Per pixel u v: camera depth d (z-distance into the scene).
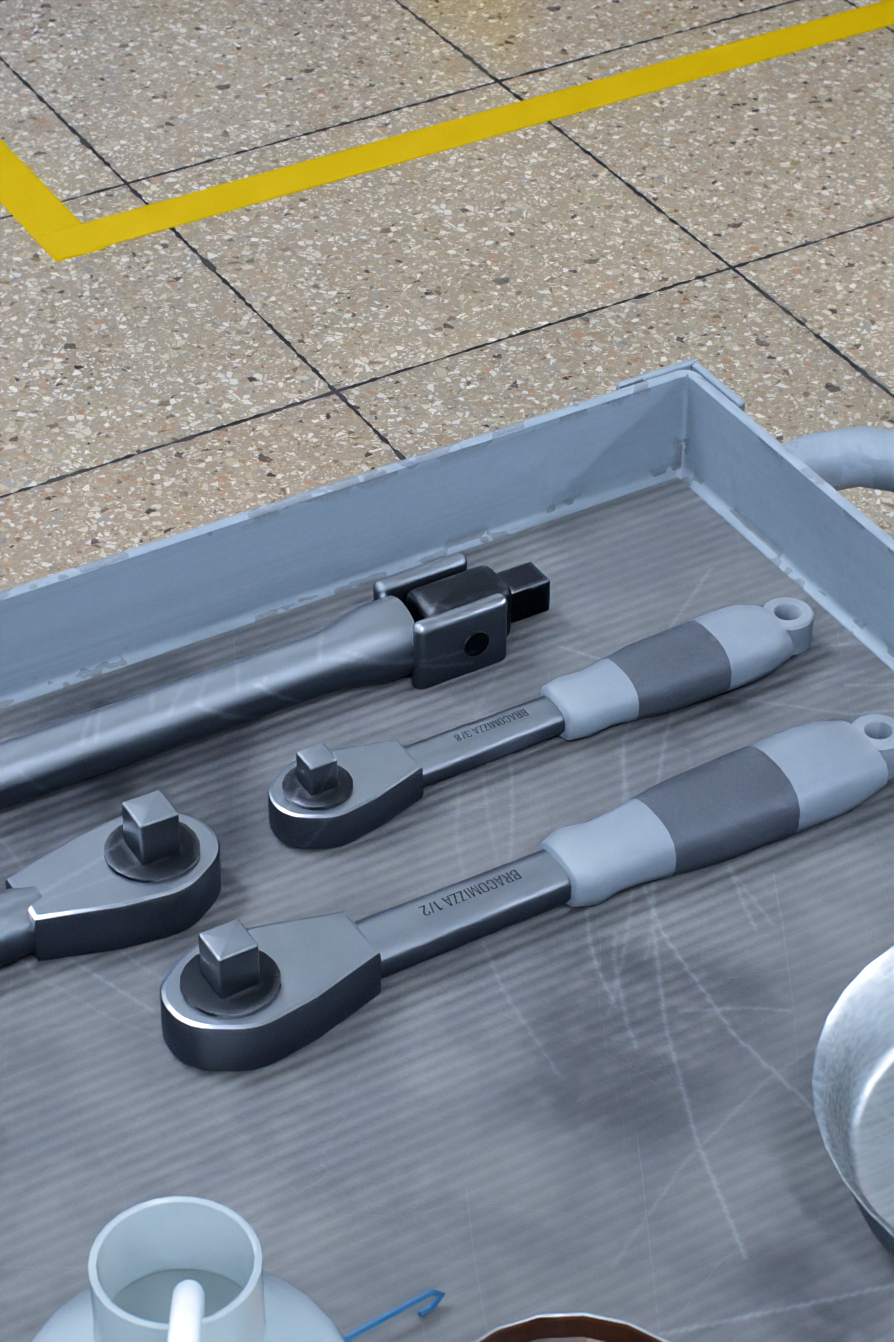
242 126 2.971
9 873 0.927
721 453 1.067
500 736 0.958
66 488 2.503
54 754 0.941
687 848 0.916
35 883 0.896
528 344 2.673
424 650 0.986
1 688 0.989
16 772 0.936
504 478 1.053
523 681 1.000
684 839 0.915
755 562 1.051
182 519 2.470
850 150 2.942
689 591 1.038
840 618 1.028
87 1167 0.836
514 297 2.733
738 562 1.051
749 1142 0.845
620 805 0.927
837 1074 0.825
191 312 2.710
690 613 1.029
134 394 2.609
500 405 2.600
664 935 0.908
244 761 0.968
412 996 0.888
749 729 0.982
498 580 1.004
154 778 0.962
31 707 0.988
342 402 2.602
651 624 1.024
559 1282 0.806
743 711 0.989
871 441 1.074
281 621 1.024
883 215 2.848
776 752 0.938
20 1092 0.858
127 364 2.645
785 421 2.584
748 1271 0.809
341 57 3.081
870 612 1.015
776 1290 0.804
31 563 2.424
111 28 3.128
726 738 0.978
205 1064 0.860
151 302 2.723
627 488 1.084
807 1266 0.811
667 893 0.922
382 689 0.996
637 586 1.040
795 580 1.045
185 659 1.008
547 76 3.053
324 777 0.929
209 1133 0.846
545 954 0.902
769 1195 0.830
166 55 3.083
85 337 2.678
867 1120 0.833
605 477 1.078
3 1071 0.864
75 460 2.534
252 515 1.004
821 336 2.686
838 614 1.029
